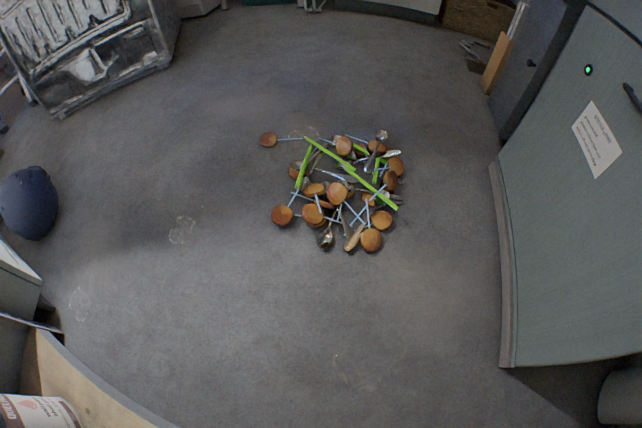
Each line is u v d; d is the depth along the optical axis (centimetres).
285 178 62.8
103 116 80.2
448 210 58.5
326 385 40.0
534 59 45.6
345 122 73.0
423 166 65.2
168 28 89.3
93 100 88.0
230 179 62.7
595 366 33.4
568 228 30.9
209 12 133.5
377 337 44.6
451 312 46.4
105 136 73.6
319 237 54.6
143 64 86.9
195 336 43.8
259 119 73.8
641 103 13.2
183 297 47.7
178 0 114.9
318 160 65.1
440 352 42.4
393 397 38.4
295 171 61.9
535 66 45.5
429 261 52.2
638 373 19.1
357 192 60.9
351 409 37.5
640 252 14.7
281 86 82.4
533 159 43.8
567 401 30.9
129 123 76.1
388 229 56.1
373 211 56.1
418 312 46.8
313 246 54.1
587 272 24.4
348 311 47.3
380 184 61.0
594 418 24.9
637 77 13.9
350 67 89.1
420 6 107.4
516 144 51.2
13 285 29.0
